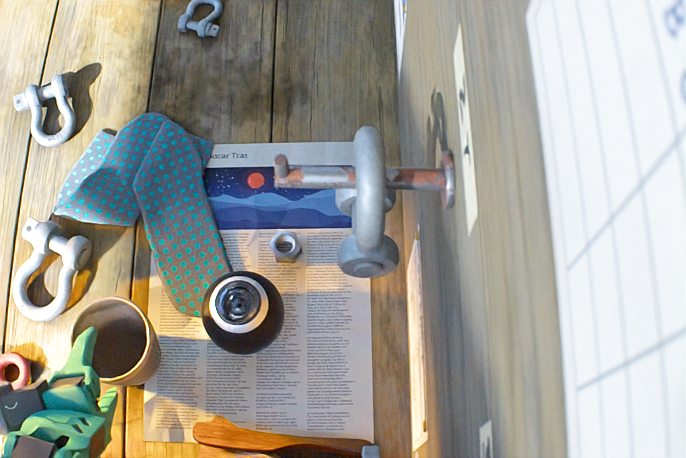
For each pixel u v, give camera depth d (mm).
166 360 815
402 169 384
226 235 867
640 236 131
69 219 873
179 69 945
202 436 756
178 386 805
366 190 363
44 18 978
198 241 857
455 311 381
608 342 149
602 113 151
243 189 887
